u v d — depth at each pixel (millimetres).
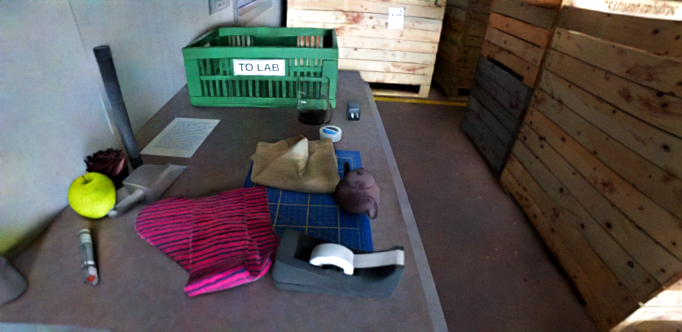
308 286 368
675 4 1511
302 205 517
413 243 503
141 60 708
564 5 1466
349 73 1124
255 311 356
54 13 435
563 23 1483
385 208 525
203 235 430
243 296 372
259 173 563
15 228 385
